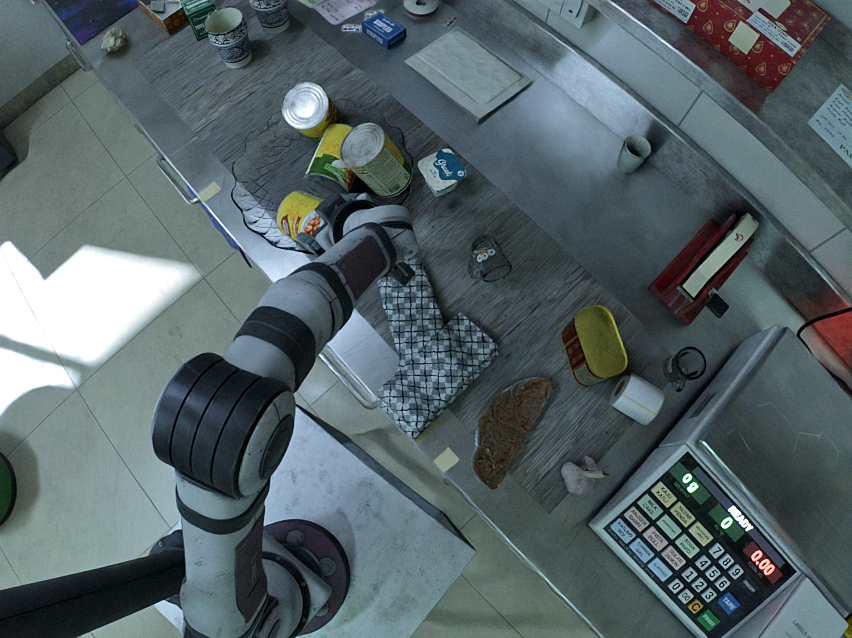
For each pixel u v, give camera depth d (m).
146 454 1.563
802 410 0.627
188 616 0.366
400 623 0.720
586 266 0.816
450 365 0.733
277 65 0.929
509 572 1.482
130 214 1.812
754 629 0.573
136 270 1.747
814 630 0.546
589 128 0.896
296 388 0.331
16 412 1.587
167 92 0.911
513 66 0.926
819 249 0.701
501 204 0.844
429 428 0.739
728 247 0.712
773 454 0.610
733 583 0.605
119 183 1.852
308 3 0.982
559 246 0.824
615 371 0.684
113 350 1.661
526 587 1.469
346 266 0.392
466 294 0.798
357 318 0.786
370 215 0.492
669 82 0.732
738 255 0.727
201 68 0.928
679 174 0.835
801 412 0.626
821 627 0.547
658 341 0.782
